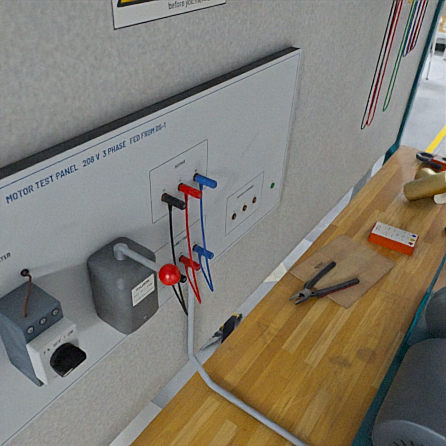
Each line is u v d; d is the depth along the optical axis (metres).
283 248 1.167
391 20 1.180
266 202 0.890
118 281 0.487
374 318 1.079
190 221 0.675
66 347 0.429
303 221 1.220
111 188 0.504
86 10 0.419
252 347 0.996
